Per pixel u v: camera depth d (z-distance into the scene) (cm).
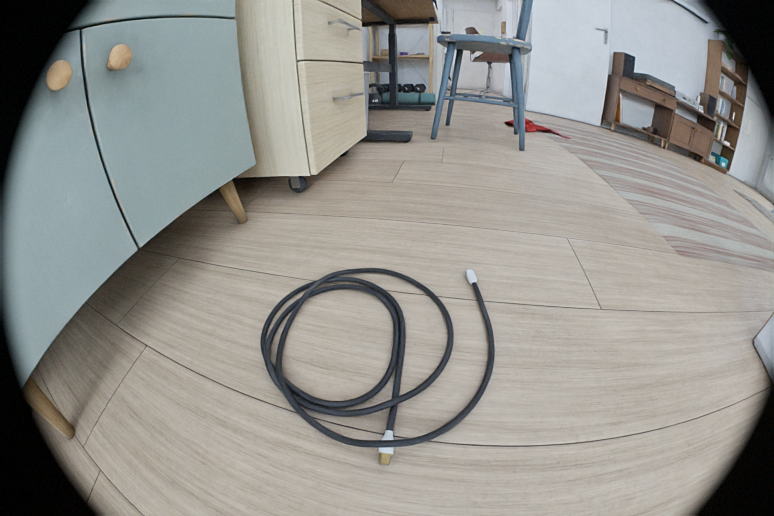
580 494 14.6
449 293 37.1
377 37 223.2
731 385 16.3
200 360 27.3
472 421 22.7
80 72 11.2
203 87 31.2
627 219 55.0
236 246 47.4
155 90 22.9
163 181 28.6
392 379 26.9
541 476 17.1
